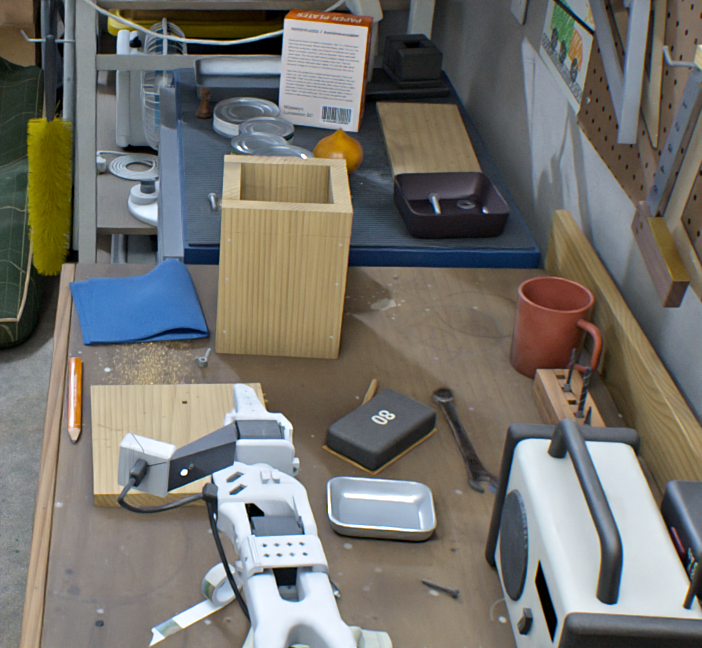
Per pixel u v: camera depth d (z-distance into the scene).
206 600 1.222
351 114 2.085
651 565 1.037
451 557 1.269
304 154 1.785
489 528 1.245
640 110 1.419
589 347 1.567
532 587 1.106
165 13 3.169
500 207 1.806
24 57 4.421
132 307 1.643
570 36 1.796
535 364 1.514
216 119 2.097
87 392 1.512
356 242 1.785
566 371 1.479
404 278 1.728
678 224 1.316
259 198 1.608
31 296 3.309
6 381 3.179
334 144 1.920
